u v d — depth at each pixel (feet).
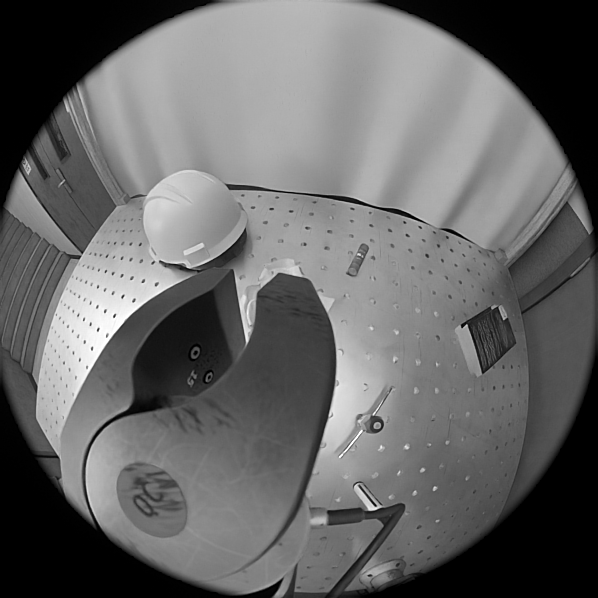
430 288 1.244
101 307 1.156
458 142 0.813
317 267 1.305
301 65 0.651
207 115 1.076
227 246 1.188
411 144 1.013
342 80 0.716
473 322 0.970
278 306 0.224
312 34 0.404
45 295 3.572
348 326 1.126
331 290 1.229
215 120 1.131
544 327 0.912
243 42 0.482
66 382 0.808
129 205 1.798
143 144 1.237
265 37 0.450
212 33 0.350
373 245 1.403
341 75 0.680
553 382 0.582
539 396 0.724
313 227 1.472
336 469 0.761
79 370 0.889
